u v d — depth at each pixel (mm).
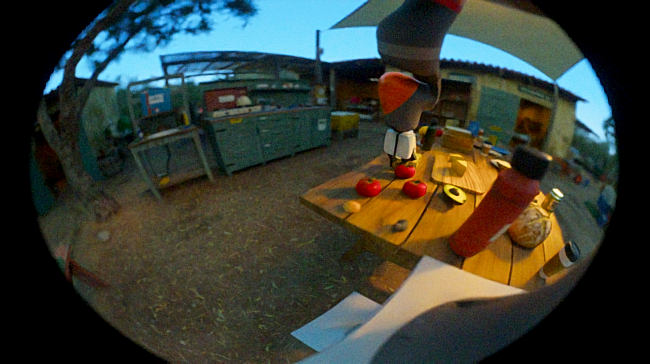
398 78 344
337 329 405
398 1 754
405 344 53
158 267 582
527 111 4236
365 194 400
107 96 1828
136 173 1827
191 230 1000
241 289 617
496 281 126
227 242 953
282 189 1648
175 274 585
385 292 624
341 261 866
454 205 365
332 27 1810
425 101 364
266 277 727
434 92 338
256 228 1119
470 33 903
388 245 283
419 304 127
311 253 928
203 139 1566
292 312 512
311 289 669
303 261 864
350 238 1054
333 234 1093
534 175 109
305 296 621
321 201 405
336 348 71
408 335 69
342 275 764
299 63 4257
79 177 516
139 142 970
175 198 1363
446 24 132
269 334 351
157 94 1038
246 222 1172
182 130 1278
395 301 140
